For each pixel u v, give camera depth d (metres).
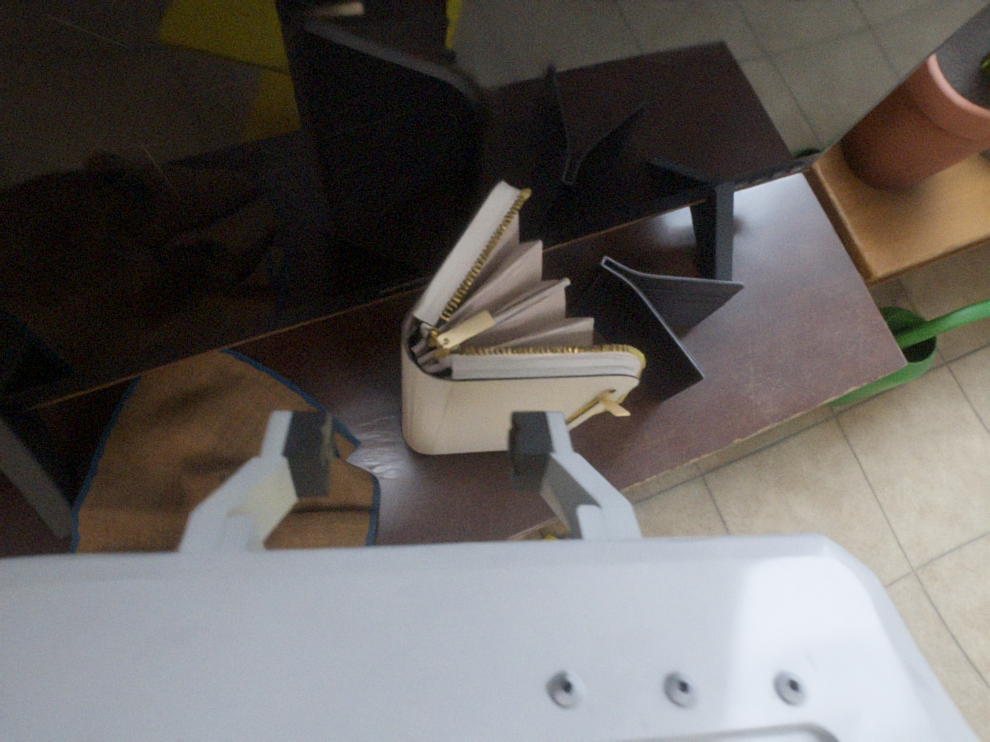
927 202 0.725
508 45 0.217
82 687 0.092
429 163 0.268
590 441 0.440
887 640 0.110
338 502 0.387
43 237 0.214
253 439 0.399
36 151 0.181
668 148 0.349
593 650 0.104
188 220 0.239
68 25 0.152
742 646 0.107
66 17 0.150
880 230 0.700
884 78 0.374
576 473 0.143
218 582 0.106
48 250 0.222
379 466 0.410
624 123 0.303
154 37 0.160
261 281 0.308
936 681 0.107
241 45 0.173
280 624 0.102
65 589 0.102
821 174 0.709
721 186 0.442
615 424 0.447
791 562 0.121
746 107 0.338
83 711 0.090
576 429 0.441
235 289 0.306
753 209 0.525
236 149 0.212
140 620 0.099
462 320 0.252
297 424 0.147
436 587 0.109
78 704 0.090
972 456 1.174
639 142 0.328
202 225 0.246
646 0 0.222
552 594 0.111
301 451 0.141
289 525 0.358
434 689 0.097
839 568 0.121
